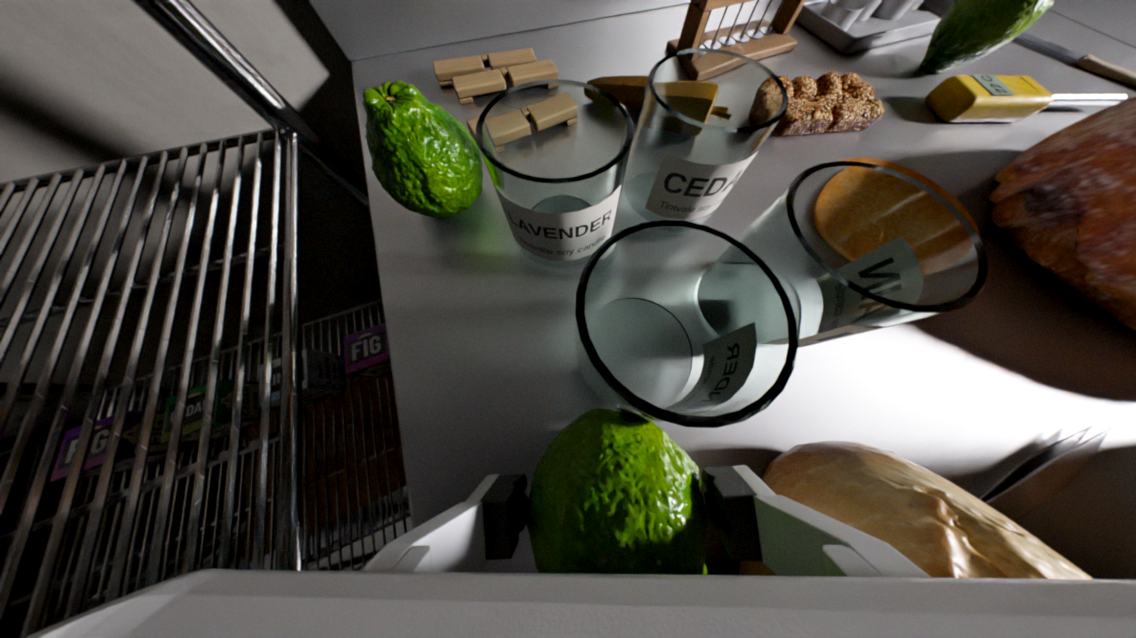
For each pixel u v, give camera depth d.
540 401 0.133
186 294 0.405
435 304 0.152
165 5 0.142
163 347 0.139
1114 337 0.155
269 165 0.305
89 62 0.204
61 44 0.194
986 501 0.117
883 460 0.091
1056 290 0.166
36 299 0.332
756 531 0.067
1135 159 0.137
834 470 0.091
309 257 0.433
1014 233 0.176
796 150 0.213
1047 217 0.157
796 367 0.143
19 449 0.120
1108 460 0.129
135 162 0.194
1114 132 0.149
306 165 0.319
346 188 0.260
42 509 0.486
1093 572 0.111
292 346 0.142
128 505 0.112
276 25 0.223
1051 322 0.157
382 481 0.432
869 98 0.215
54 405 0.499
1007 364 0.146
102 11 0.189
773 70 0.259
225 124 0.262
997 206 0.183
